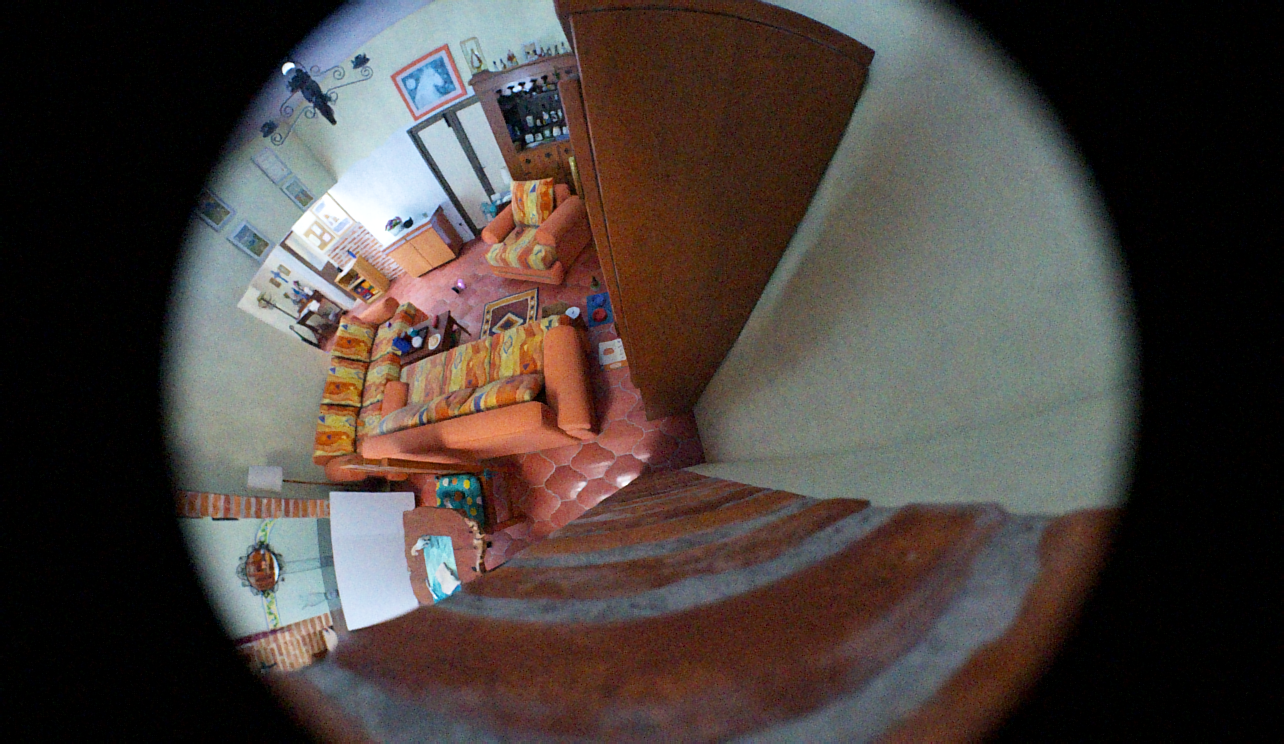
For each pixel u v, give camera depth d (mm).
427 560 779
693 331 664
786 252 420
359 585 692
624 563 131
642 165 222
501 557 1444
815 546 88
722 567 101
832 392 392
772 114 159
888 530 67
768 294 538
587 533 233
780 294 490
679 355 802
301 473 798
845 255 279
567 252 2166
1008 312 77
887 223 186
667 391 1178
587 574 118
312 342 2154
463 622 57
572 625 66
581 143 183
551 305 2046
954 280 128
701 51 97
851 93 108
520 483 1657
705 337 714
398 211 1790
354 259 1888
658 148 203
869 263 241
